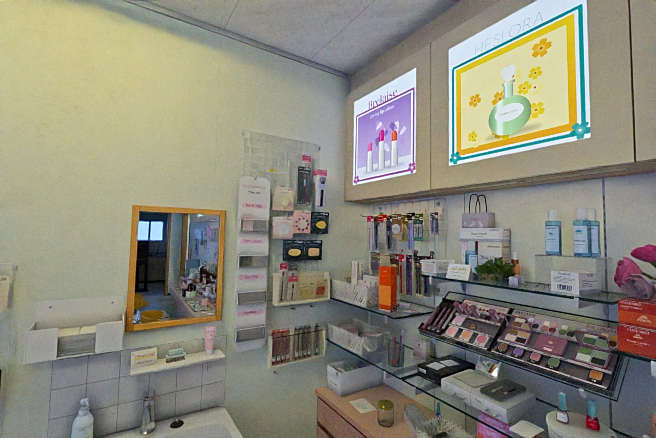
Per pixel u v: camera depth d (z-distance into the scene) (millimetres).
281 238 1568
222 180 1454
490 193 1291
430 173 1314
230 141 1481
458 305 1215
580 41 899
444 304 1355
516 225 1200
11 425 1051
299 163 1674
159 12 1332
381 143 1583
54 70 1147
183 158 1368
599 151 846
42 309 1100
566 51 927
